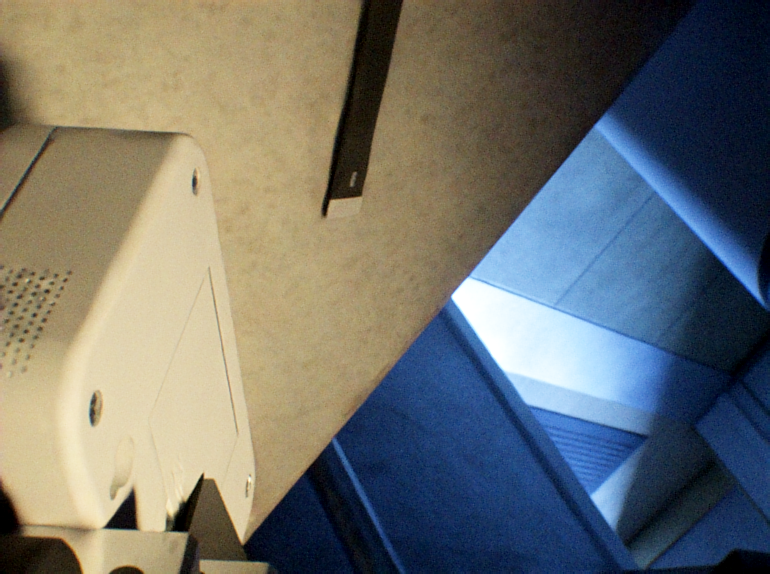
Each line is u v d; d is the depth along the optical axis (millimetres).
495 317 1906
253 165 355
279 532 966
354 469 1126
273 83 337
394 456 1197
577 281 1939
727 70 1115
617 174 1793
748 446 2377
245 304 395
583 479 2422
